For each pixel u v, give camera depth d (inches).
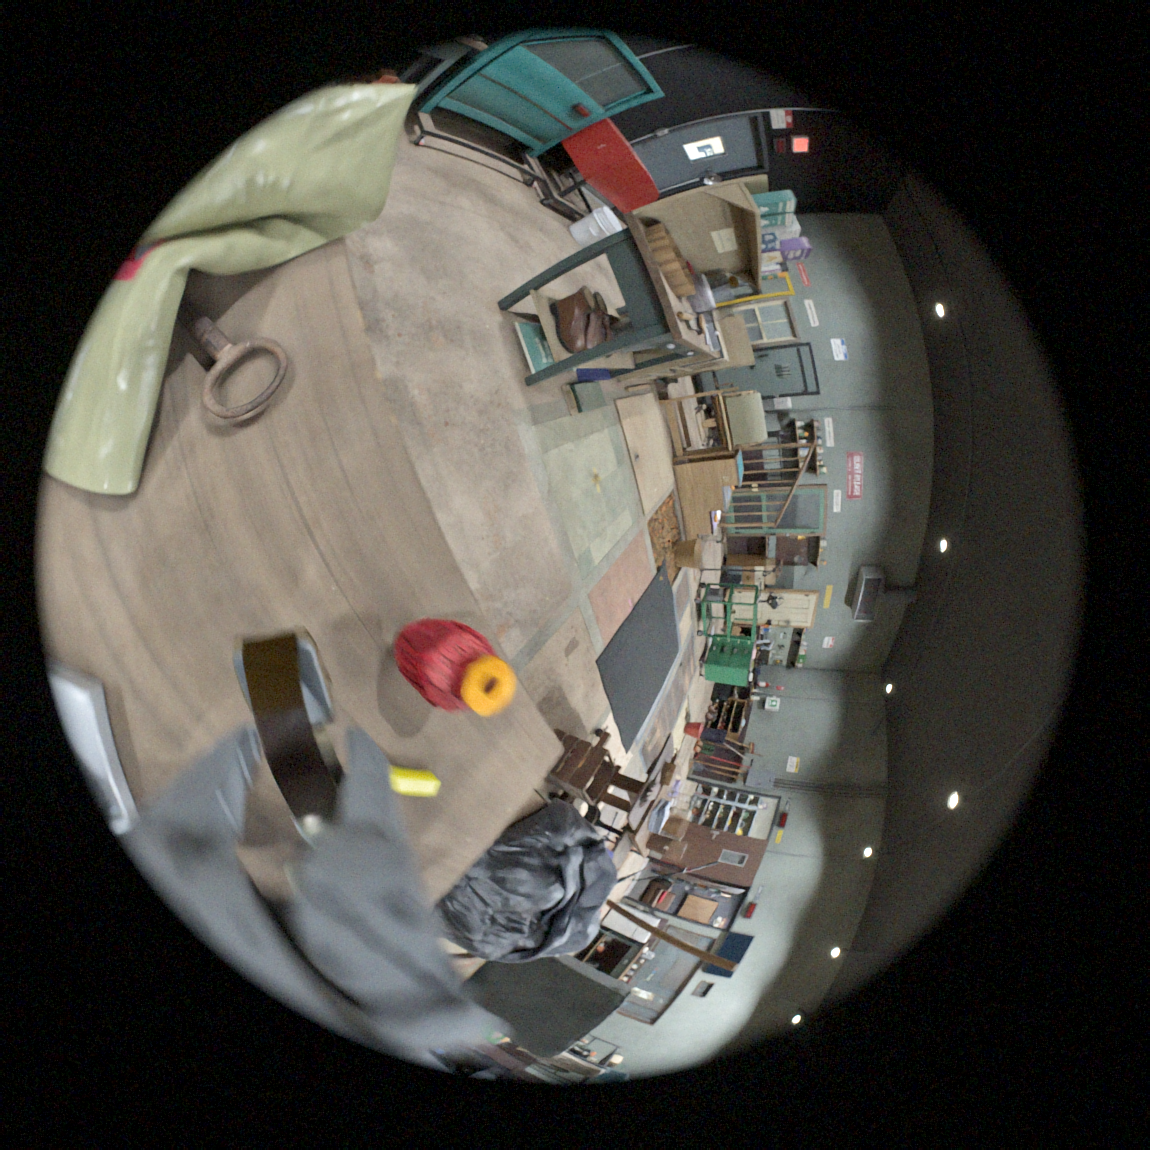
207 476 2.57
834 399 128.85
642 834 46.74
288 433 3.70
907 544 130.77
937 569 100.23
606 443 77.65
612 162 35.65
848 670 201.70
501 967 34.53
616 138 28.53
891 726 126.25
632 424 89.37
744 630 257.94
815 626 209.71
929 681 90.64
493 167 36.66
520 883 14.07
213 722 2.36
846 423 130.95
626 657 88.13
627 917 25.08
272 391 3.11
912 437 101.11
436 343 37.87
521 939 10.71
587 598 71.02
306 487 4.10
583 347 51.09
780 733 191.08
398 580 5.64
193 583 2.44
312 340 3.64
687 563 121.35
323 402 4.13
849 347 104.16
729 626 145.97
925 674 97.92
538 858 16.67
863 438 127.28
